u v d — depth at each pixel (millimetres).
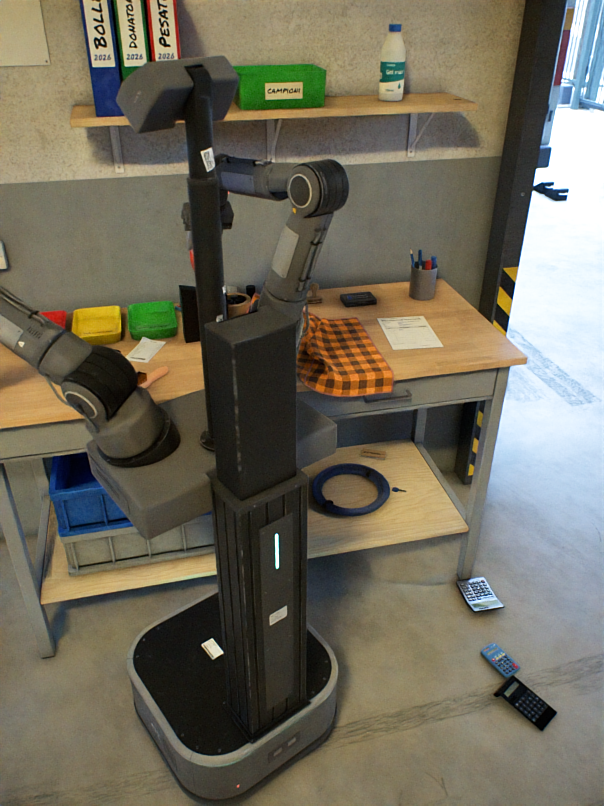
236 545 1326
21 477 2445
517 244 2305
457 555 2496
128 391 1285
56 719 1946
